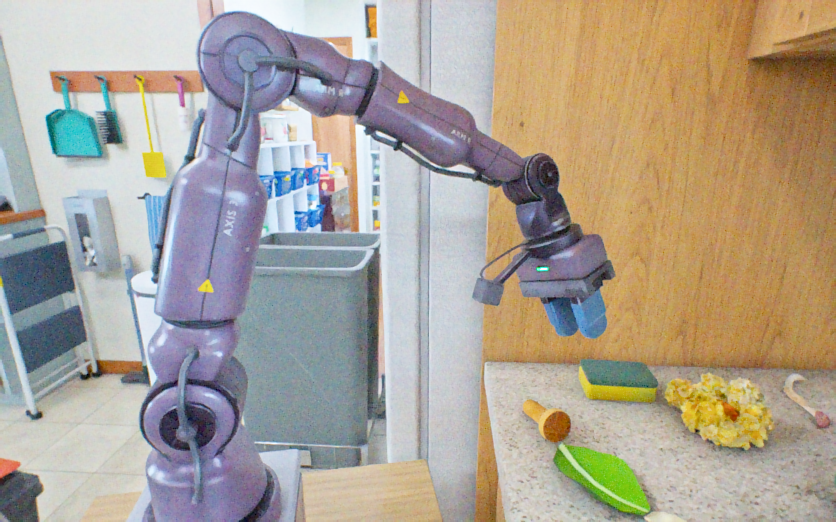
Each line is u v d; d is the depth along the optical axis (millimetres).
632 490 480
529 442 565
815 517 454
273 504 462
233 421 411
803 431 586
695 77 632
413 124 417
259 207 385
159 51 2061
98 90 2106
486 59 673
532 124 660
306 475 782
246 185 375
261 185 389
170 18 2020
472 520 912
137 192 2251
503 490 512
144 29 2039
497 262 720
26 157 2211
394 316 798
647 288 719
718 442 556
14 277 2018
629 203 684
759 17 597
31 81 2128
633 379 648
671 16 612
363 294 1562
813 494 483
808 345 732
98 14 2031
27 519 1140
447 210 739
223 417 404
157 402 387
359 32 4150
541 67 638
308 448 1653
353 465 1674
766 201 673
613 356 755
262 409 1620
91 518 692
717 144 654
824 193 666
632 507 459
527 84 645
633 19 616
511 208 695
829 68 620
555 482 500
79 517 1591
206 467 415
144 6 2012
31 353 2104
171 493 403
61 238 2341
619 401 652
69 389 2389
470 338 800
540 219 491
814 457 539
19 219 2162
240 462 440
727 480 503
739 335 733
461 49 671
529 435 578
